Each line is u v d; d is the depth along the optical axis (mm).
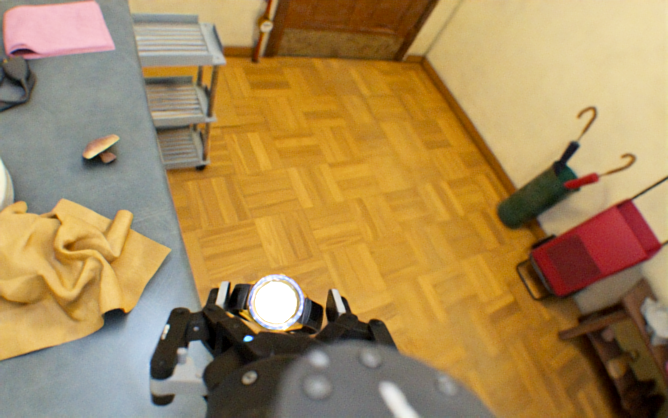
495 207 2219
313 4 1958
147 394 385
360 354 94
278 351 199
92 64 578
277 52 2146
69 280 366
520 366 1687
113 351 393
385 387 84
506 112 2247
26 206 391
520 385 1632
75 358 373
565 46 1851
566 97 1910
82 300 386
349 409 73
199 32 1149
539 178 1930
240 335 197
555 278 1827
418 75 2668
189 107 1314
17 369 343
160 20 1098
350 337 243
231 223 1511
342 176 1876
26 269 331
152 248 456
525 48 2049
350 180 1883
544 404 1626
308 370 81
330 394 76
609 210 1543
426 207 1992
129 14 676
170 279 459
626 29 1574
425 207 1989
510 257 2043
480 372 1590
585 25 1735
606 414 1732
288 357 156
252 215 1567
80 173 480
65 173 472
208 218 1484
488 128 2383
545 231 2172
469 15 2319
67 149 489
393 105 2357
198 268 1366
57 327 378
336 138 2002
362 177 1926
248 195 1610
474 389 1536
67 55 568
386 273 1673
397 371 92
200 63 1076
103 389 370
